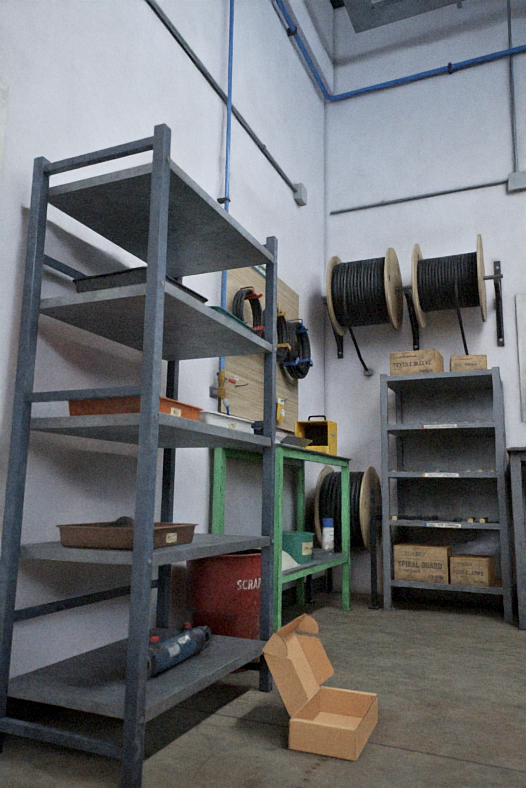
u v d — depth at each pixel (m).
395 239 4.312
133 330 1.901
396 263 4.009
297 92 4.129
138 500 1.417
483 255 3.881
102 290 1.610
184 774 1.399
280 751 1.530
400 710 1.837
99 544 1.523
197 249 2.108
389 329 4.224
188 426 1.600
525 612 3.005
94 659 1.756
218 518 2.640
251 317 3.178
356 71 4.658
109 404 1.578
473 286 3.592
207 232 1.969
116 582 2.071
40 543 1.660
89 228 1.956
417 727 1.706
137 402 1.546
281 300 3.593
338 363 4.338
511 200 4.025
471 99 4.249
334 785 1.358
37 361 1.787
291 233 3.873
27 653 1.697
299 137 4.119
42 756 1.484
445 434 3.800
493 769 1.455
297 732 1.541
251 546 1.920
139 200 1.762
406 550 3.477
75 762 1.453
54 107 1.914
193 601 2.244
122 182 1.661
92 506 1.977
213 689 2.001
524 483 3.720
